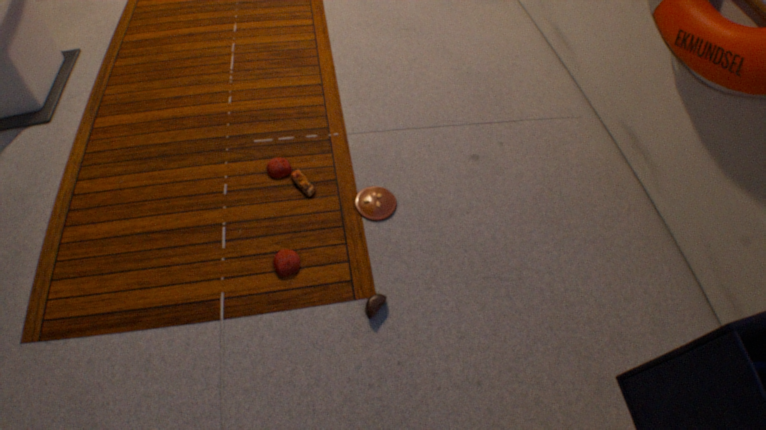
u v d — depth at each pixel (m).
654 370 0.429
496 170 1.211
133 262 0.953
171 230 1.011
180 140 1.173
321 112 1.281
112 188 1.063
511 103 1.384
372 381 0.858
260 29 1.503
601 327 0.966
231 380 0.833
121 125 1.191
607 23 1.269
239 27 1.503
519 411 0.847
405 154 1.215
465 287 0.995
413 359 0.890
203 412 0.793
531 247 1.074
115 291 0.910
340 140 1.222
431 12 1.662
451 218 1.103
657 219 1.167
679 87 1.037
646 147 1.193
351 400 0.834
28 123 1.159
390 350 0.897
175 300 0.913
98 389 0.791
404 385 0.859
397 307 0.952
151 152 1.141
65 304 0.879
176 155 1.141
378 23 1.583
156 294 0.916
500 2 1.766
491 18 1.680
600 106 1.375
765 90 0.703
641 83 1.172
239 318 0.906
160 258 0.966
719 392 0.343
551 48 1.601
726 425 0.334
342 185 1.131
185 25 1.493
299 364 0.864
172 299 0.914
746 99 0.770
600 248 1.091
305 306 0.933
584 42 1.401
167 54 1.389
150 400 0.793
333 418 0.812
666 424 0.413
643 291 1.029
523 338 0.936
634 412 0.467
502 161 1.233
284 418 0.803
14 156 1.097
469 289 0.993
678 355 0.396
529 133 1.310
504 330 0.943
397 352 0.896
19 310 0.857
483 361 0.900
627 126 1.261
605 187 1.213
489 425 0.828
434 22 1.621
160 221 1.021
